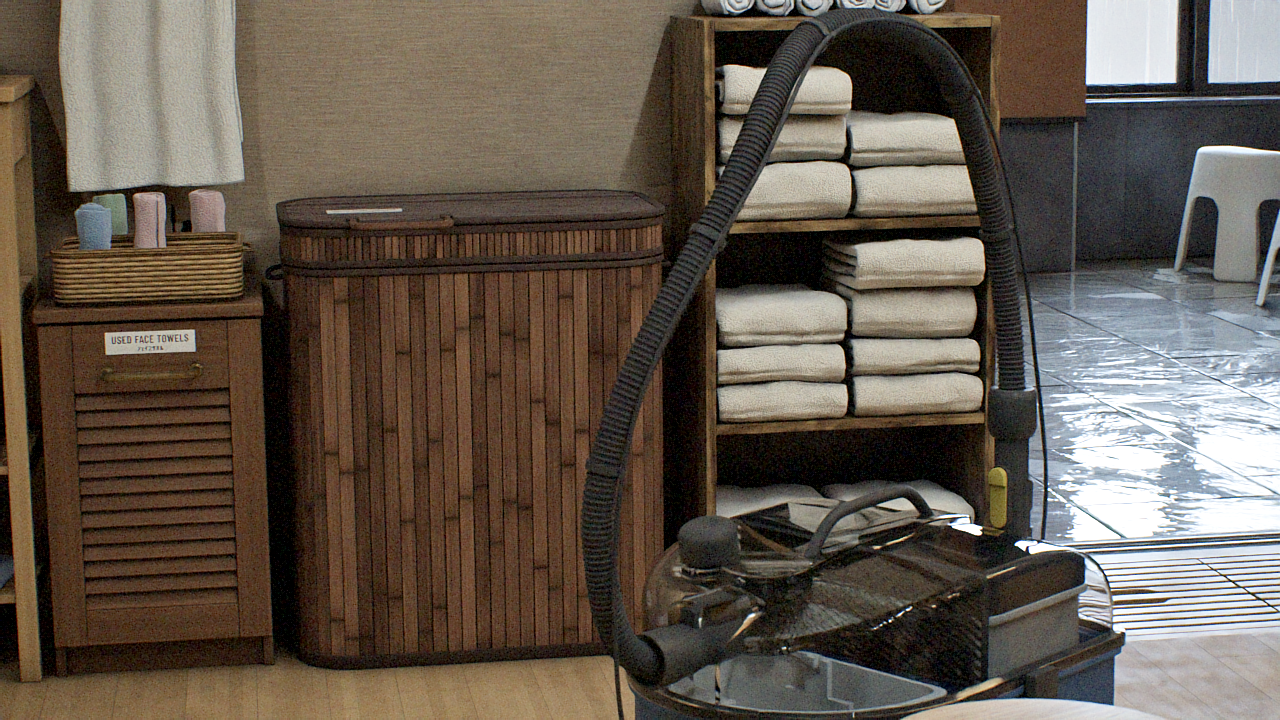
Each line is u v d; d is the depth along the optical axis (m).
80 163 3.331
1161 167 7.347
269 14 3.427
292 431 3.239
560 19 3.499
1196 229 7.401
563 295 3.207
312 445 3.205
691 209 3.404
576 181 3.544
